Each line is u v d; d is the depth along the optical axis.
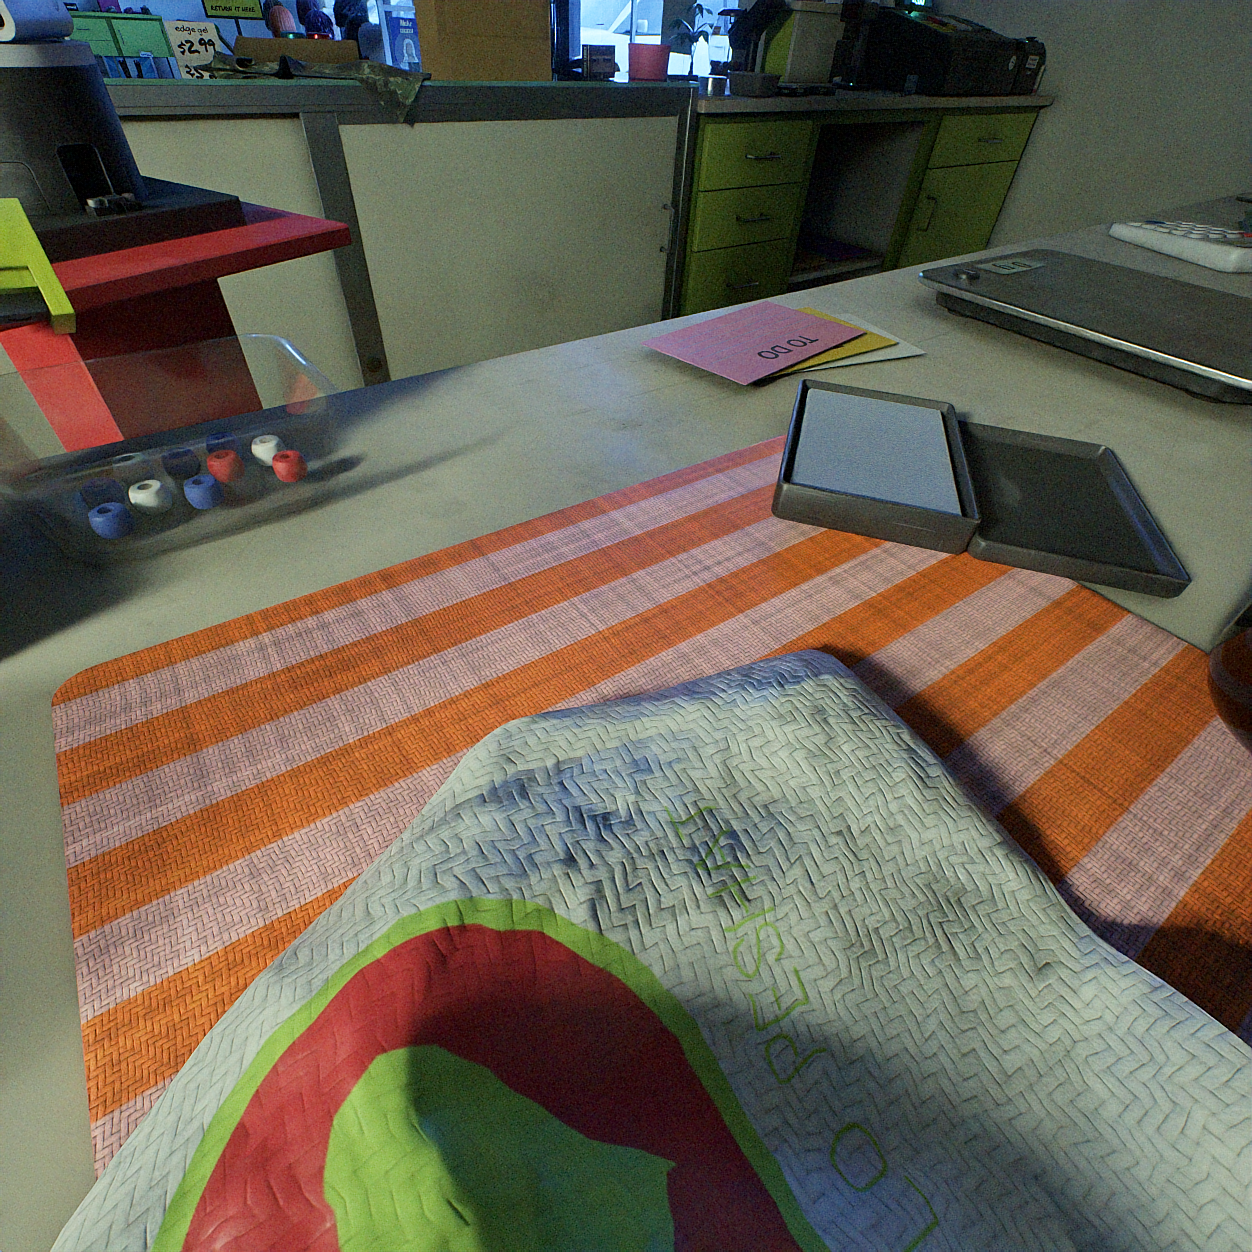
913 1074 0.114
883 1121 0.108
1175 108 2.100
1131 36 2.115
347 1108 0.077
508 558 0.224
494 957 0.098
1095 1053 0.117
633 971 0.107
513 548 0.229
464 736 0.168
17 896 0.136
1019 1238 0.100
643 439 0.298
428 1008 0.088
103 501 0.227
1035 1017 0.123
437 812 0.122
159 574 0.213
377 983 0.090
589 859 0.116
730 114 1.611
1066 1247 0.100
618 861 0.118
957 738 0.175
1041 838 0.154
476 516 0.246
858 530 0.239
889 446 0.268
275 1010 0.092
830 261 2.273
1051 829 0.156
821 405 0.295
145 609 0.201
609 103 1.398
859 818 0.138
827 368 0.372
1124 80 2.168
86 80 0.337
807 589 0.219
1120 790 0.165
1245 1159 0.093
